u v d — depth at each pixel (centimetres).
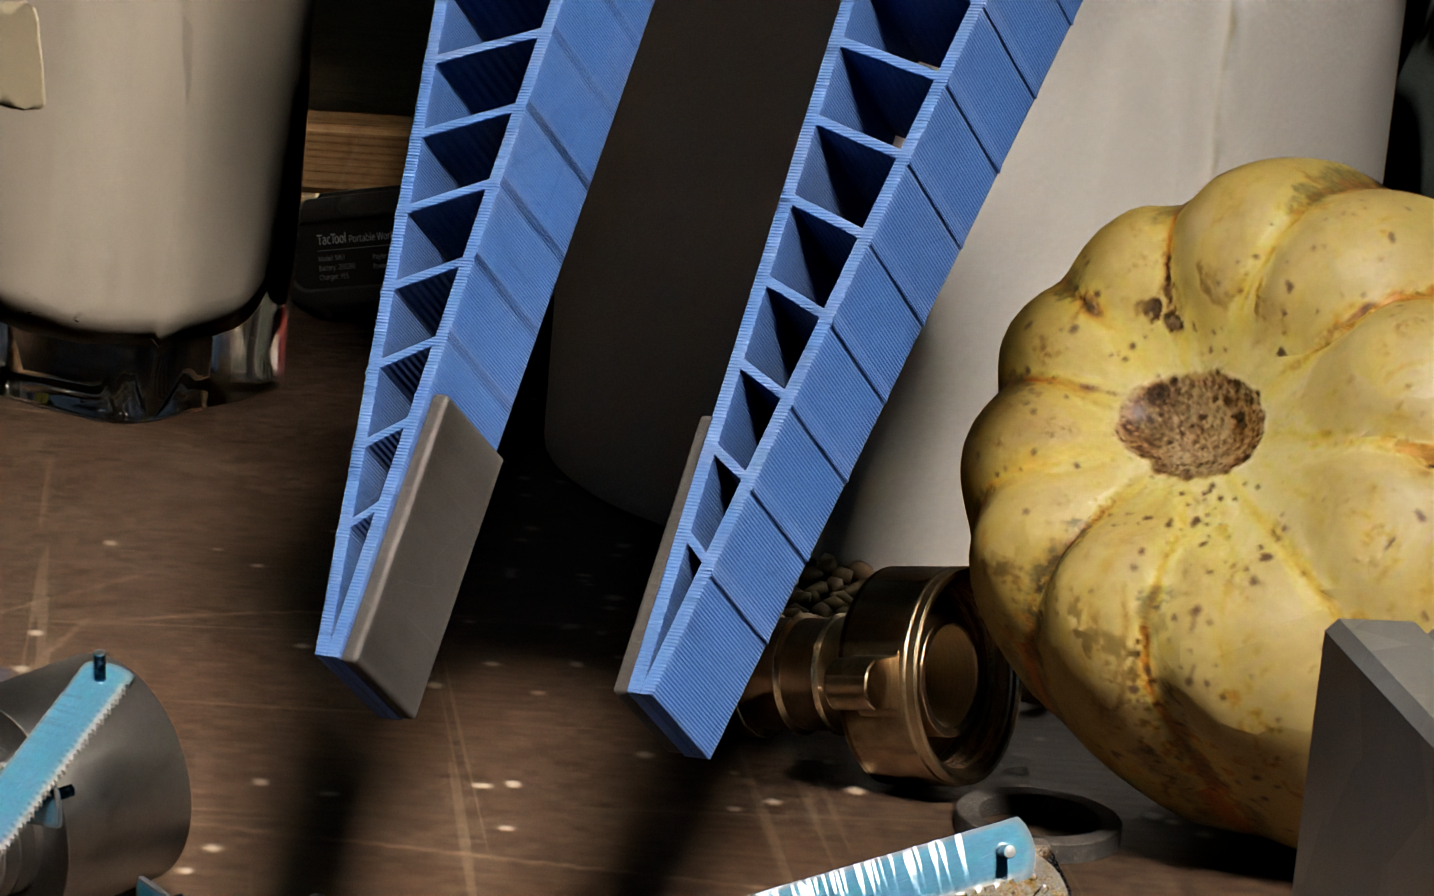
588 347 72.2
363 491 43.2
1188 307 55.3
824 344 41.6
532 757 58.2
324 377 79.9
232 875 52.5
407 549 42.8
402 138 91.9
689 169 69.3
